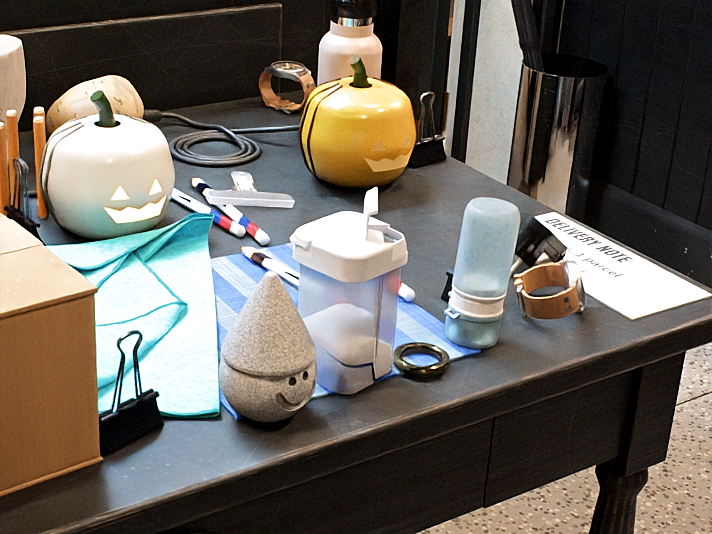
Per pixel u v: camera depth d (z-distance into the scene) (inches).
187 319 41.24
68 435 33.19
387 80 74.00
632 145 118.07
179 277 43.98
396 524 41.08
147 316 40.92
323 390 37.92
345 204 51.17
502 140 126.17
